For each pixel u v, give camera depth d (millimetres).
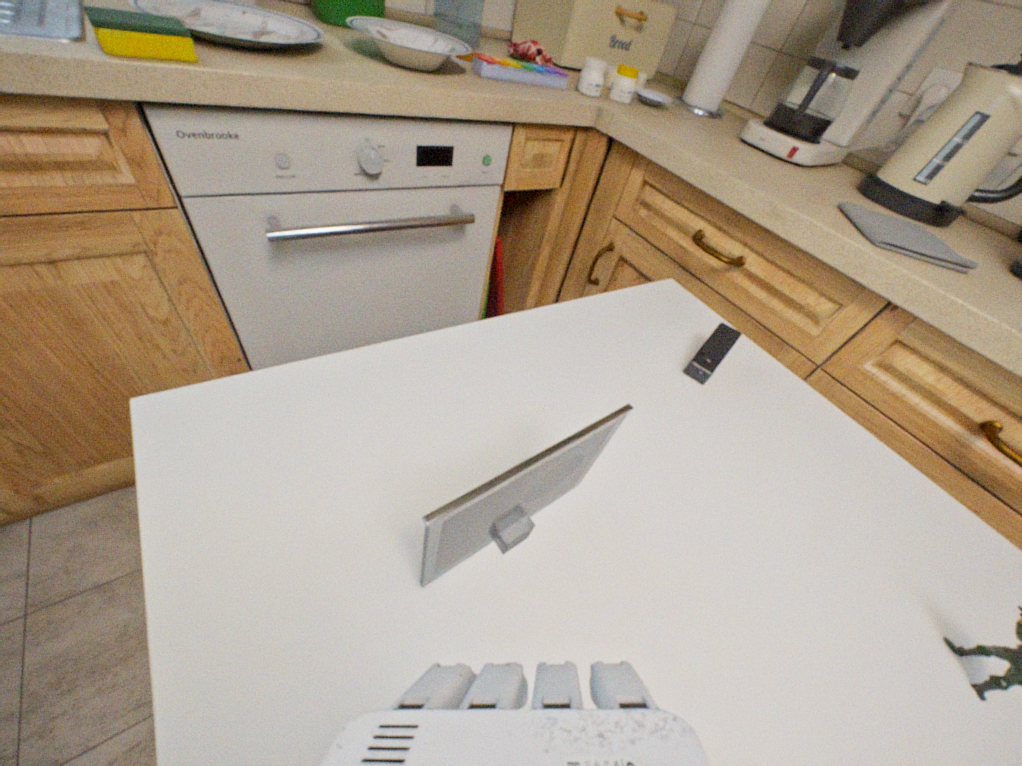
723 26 923
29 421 707
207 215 632
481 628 296
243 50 583
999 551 454
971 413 546
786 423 527
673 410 498
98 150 520
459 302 1078
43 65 434
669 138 775
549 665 137
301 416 383
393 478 360
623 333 587
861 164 963
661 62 1279
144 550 285
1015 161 784
